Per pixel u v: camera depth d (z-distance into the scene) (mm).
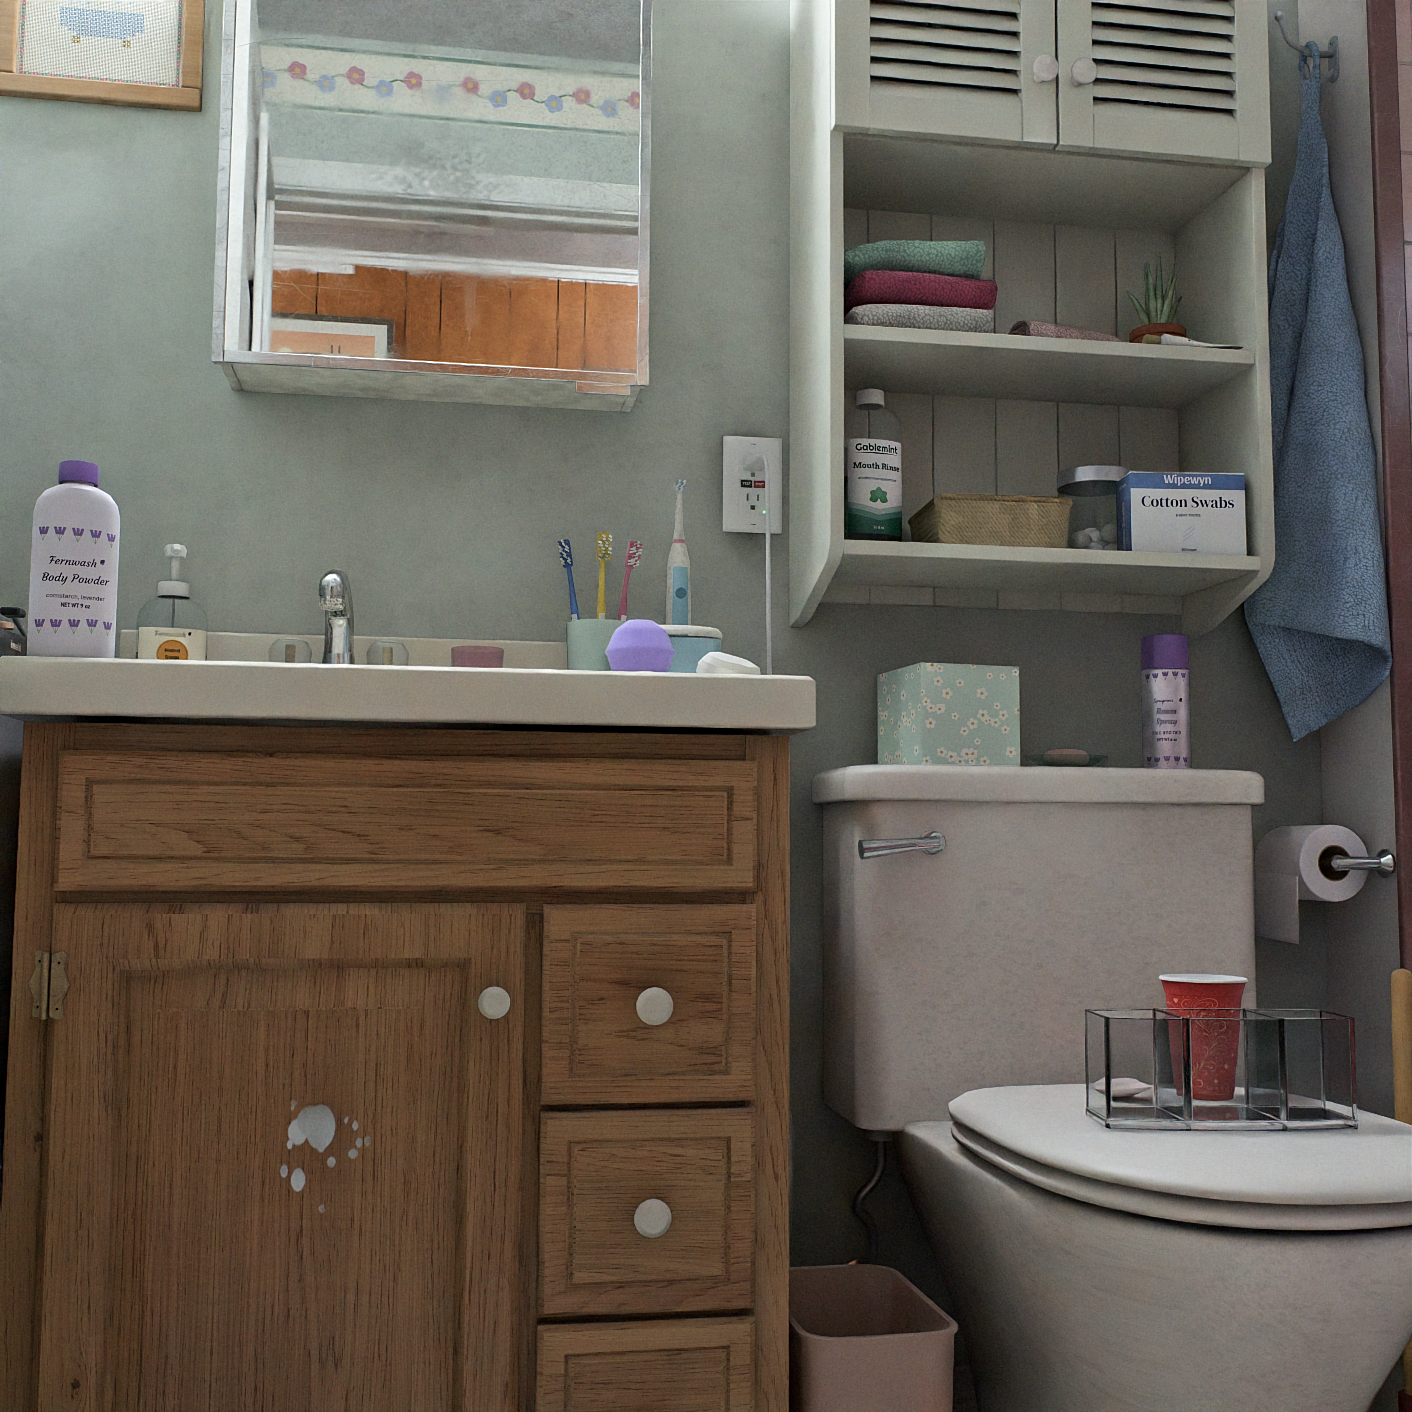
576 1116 1282
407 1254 1244
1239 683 1904
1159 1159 1162
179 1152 1222
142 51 1740
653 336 1817
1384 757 1784
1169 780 1648
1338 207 1901
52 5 1727
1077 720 1864
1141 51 1735
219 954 1241
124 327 1714
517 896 1305
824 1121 1767
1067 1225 1209
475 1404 1244
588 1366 1263
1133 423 1904
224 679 1235
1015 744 1672
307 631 1718
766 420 1831
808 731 1806
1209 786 1655
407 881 1276
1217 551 1721
